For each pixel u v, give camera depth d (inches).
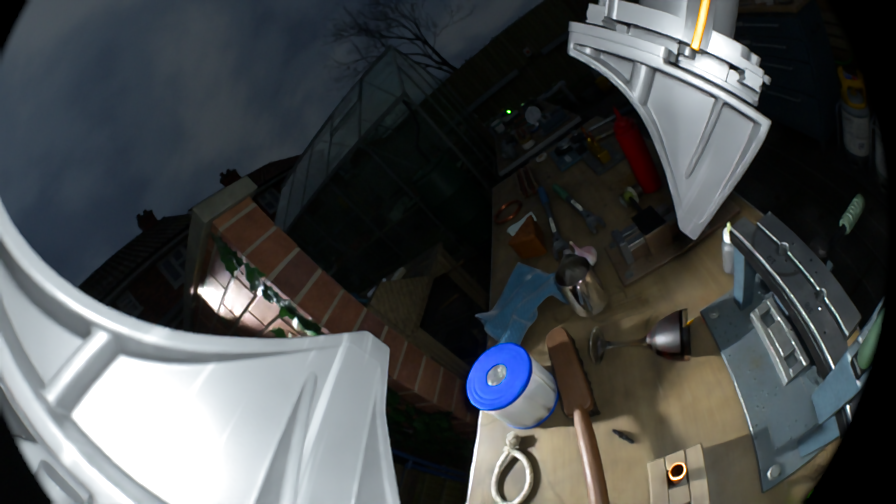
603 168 25.91
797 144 18.64
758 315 5.71
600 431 9.54
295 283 21.15
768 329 4.87
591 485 6.30
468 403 28.24
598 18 3.28
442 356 33.46
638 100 3.52
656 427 7.45
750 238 5.32
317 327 20.54
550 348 14.21
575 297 14.83
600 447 8.84
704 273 10.44
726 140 2.61
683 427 6.34
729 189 2.77
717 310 8.23
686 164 3.54
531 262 25.13
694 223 3.82
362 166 225.85
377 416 2.39
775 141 25.60
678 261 12.57
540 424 12.40
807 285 2.35
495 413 11.98
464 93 176.96
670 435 6.59
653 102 3.57
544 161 40.60
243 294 22.26
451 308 93.09
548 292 18.39
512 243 25.60
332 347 2.76
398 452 26.19
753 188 29.48
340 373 2.59
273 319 23.32
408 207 113.83
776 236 4.20
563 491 8.15
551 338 14.72
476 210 80.61
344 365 2.72
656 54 2.67
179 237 268.20
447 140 87.67
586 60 3.78
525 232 24.85
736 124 2.30
